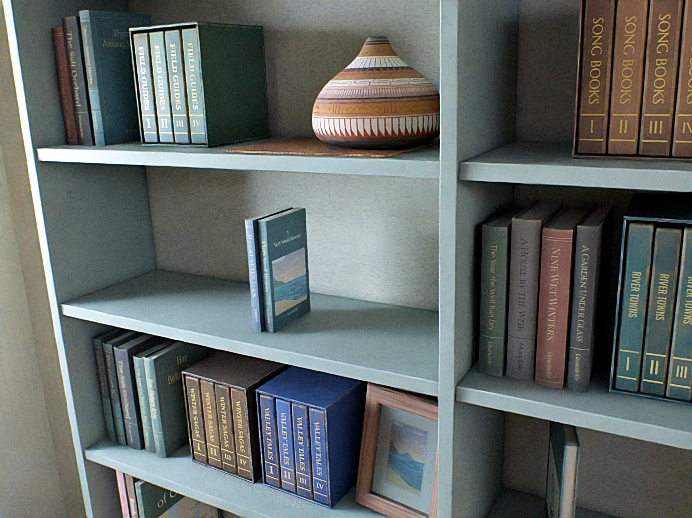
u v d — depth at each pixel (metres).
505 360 0.875
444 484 0.885
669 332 0.764
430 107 0.865
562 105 0.933
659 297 0.758
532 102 0.953
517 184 0.994
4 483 1.734
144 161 1.016
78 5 1.182
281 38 1.130
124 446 1.304
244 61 1.075
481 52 0.801
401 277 1.134
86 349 1.280
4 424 1.718
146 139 1.095
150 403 1.237
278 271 1.036
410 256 1.115
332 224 1.175
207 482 1.179
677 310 0.752
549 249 0.787
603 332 0.909
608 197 0.934
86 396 1.291
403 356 0.939
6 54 1.536
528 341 0.840
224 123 1.051
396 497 1.066
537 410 0.798
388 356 0.941
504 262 0.824
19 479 1.774
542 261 0.798
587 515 1.054
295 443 1.100
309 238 1.208
